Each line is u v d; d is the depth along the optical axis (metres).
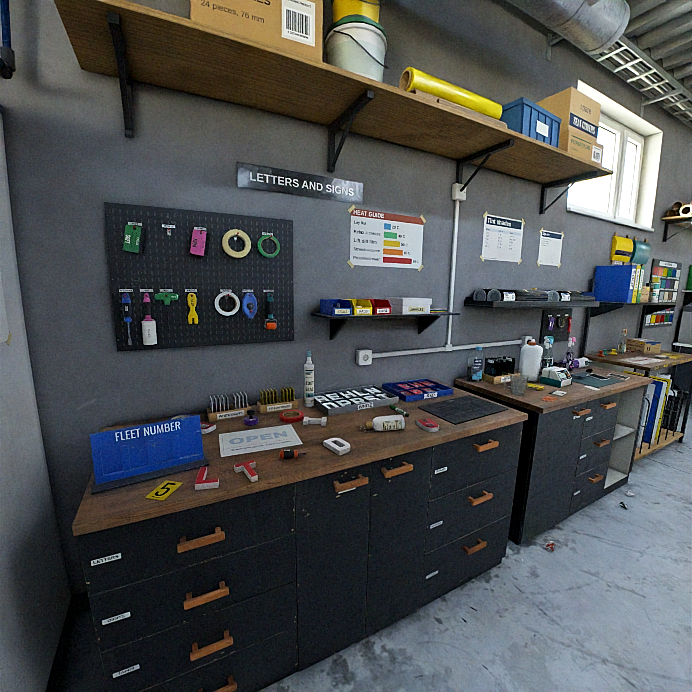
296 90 1.338
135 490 0.968
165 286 1.442
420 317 2.104
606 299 2.897
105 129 1.255
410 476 1.354
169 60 1.145
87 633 1.379
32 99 1.140
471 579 1.716
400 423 1.401
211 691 1.089
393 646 1.379
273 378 1.739
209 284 1.510
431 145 1.847
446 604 1.576
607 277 2.878
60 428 1.342
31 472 1.189
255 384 1.700
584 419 2.048
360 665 1.303
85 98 1.210
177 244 1.424
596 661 1.302
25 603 1.034
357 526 1.267
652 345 3.180
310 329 1.791
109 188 1.293
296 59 1.149
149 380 1.471
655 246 3.498
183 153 1.391
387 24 1.712
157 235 1.384
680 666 1.263
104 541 0.869
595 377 2.392
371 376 2.024
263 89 1.331
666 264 3.668
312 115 1.541
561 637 1.407
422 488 1.399
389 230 1.918
